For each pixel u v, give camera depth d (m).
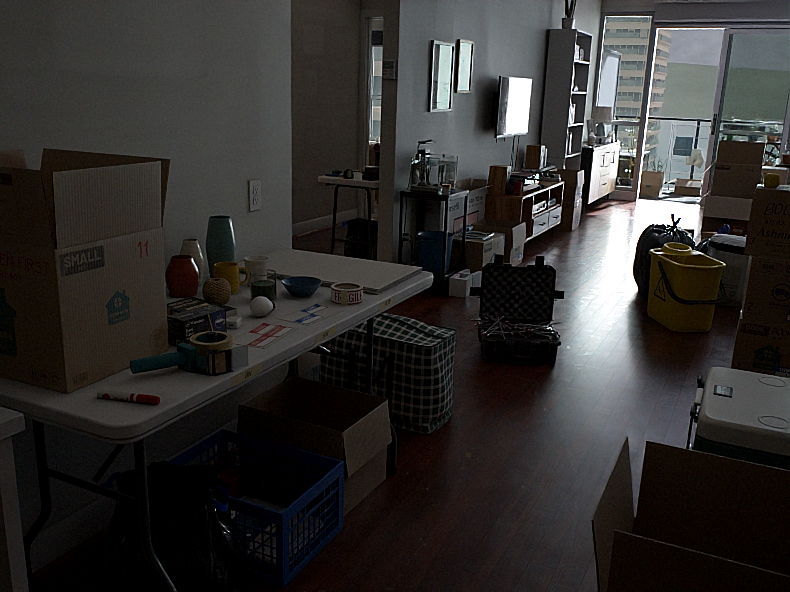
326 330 2.096
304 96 6.907
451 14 5.633
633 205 9.809
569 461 2.952
